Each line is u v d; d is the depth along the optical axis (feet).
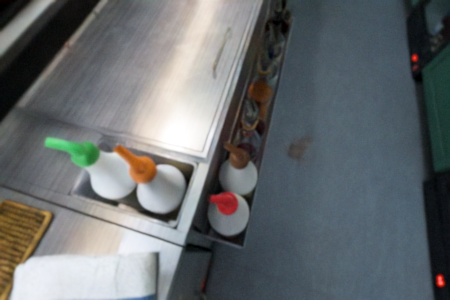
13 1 0.962
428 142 4.241
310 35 5.676
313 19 5.935
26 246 1.295
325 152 4.264
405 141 4.275
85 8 1.118
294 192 3.964
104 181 1.381
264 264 3.500
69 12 1.041
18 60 0.882
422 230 3.590
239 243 2.157
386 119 4.505
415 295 3.226
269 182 4.067
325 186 3.981
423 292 3.236
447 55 4.003
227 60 1.848
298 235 3.655
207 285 3.418
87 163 1.197
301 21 5.926
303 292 3.314
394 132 4.370
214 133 1.554
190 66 1.841
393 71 5.029
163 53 1.925
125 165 1.466
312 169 4.131
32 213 1.381
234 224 1.568
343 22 5.822
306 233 3.662
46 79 1.894
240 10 2.124
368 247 3.525
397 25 5.667
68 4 1.028
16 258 1.277
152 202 1.352
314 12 6.057
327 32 5.691
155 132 1.581
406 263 3.404
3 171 1.557
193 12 2.148
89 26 2.174
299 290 3.327
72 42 2.070
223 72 1.793
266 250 3.584
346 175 4.047
